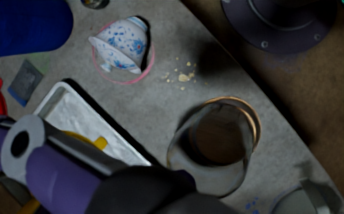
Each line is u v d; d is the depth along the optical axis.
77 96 0.488
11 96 0.542
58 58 0.514
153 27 0.485
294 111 1.277
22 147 0.067
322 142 1.290
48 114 0.536
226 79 0.490
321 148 1.297
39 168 0.061
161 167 0.057
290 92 1.261
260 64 1.252
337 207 0.517
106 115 0.527
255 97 0.491
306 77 1.239
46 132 0.068
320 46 1.201
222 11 1.222
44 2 0.401
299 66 1.233
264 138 0.504
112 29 0.425
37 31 0.384
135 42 0.429
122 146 0.533
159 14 0.479
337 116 1.256
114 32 0.421
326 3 1.113
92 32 0.498
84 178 0.055
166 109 0.512
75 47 0.507
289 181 0.515
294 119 1.284
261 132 0.502
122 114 0.523
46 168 0.060
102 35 0.421
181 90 0.502
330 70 1.218
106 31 0.426
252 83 0.487
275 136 0.501
